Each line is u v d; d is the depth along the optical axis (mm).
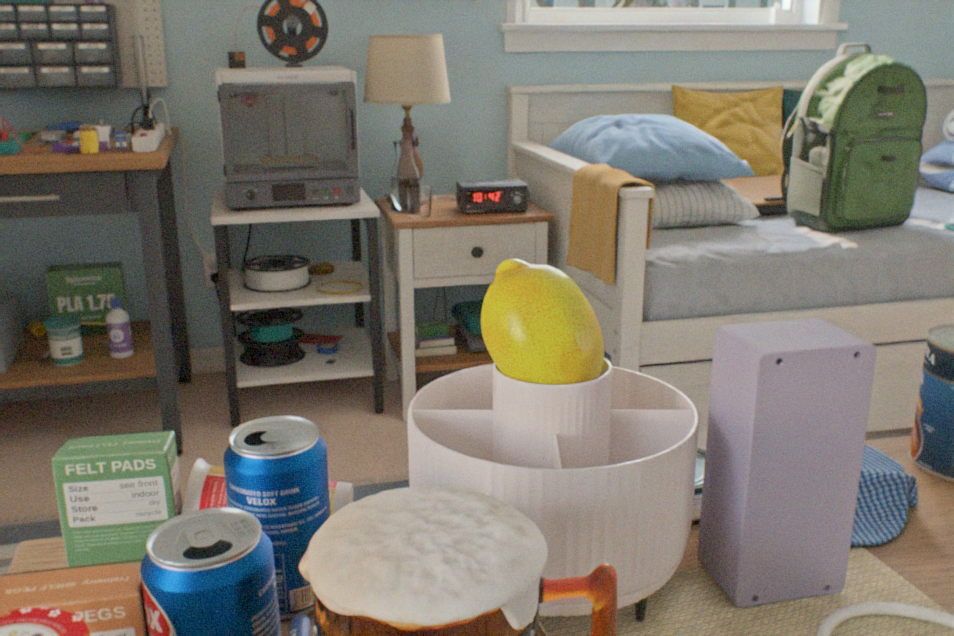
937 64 3462
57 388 2492
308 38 2664
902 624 584
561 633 576
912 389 2566
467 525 423
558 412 573
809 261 2398
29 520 2190
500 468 530
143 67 2788
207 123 2901
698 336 2343
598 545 539
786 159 2644
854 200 2495
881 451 827
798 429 568
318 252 3106
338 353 2888
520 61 3081
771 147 3121
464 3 2983
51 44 2577
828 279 2422
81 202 2251
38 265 2904
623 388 685
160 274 2357
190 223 2887
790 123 2632
